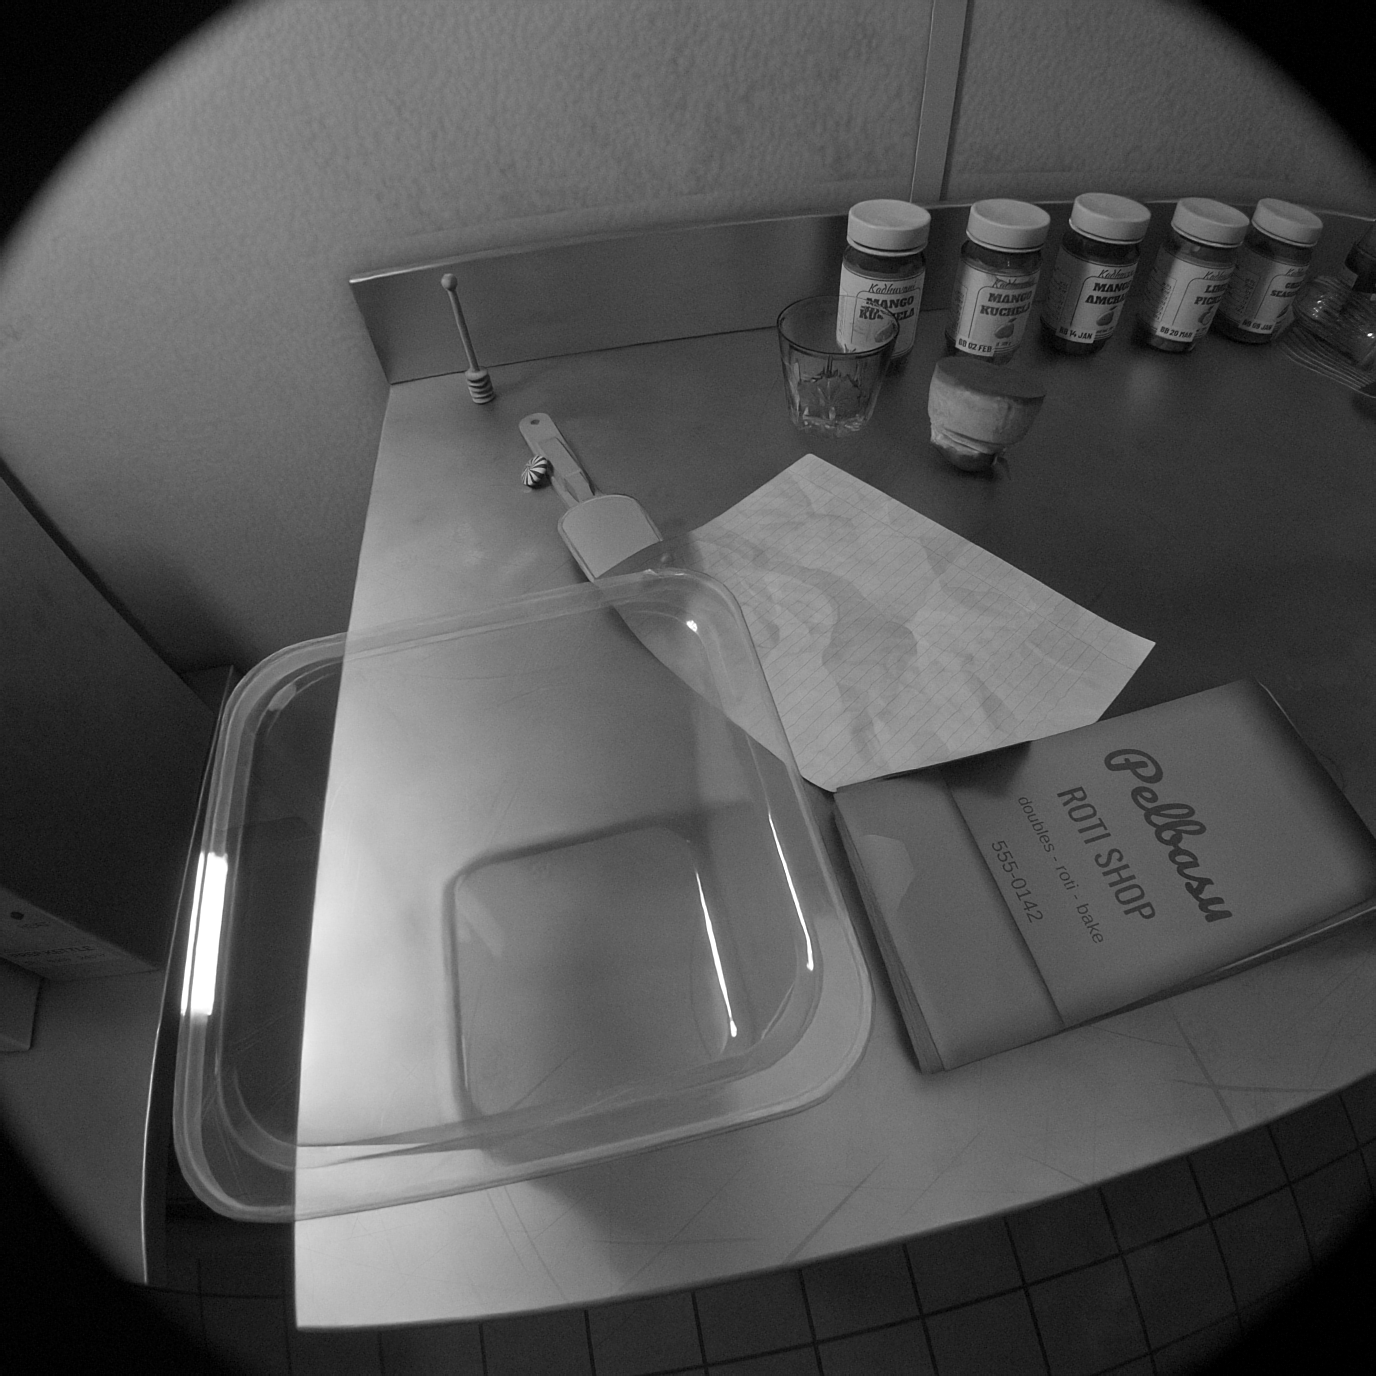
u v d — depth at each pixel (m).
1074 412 0.578
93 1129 0.576
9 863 0.504
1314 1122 0.994
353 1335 0.893
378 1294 0.259
